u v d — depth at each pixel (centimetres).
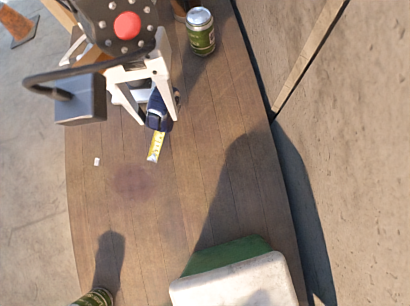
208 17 42.9
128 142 50.4
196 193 46.8
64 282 117.3
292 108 38.9
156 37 23.3
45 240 124.1
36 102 148.2
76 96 15.4
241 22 61.0
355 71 19.2
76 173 49.6
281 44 36.5
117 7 13.6
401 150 15.2
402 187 15.6
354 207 24.0
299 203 45.0
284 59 37.0
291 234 43.6
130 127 51.2
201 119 50.4
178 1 49.1
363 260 22.6
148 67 24.6
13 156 139.6
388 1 12.3
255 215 45.0
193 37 46.3
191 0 49.4
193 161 48.4
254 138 48.6
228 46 54.4
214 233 44.7
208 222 45.3
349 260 26.1
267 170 46.9
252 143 48.4
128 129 51.1
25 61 159.9
